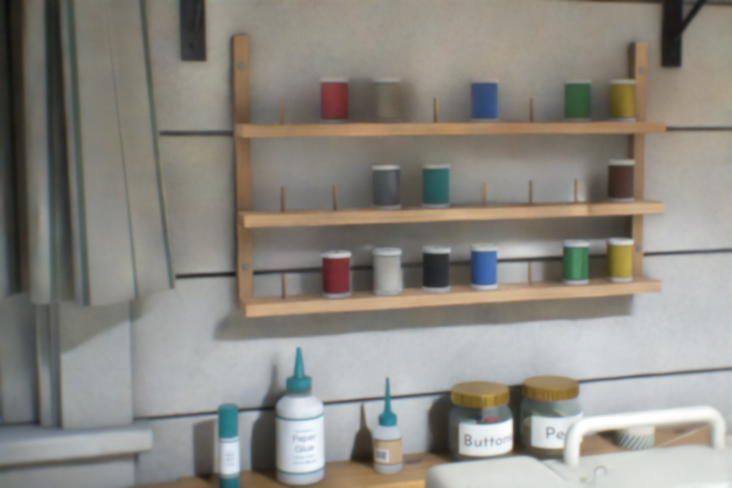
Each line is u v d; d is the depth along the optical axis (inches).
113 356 40.85
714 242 48.99
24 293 41.01
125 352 40.98
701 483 31.44
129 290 37.14
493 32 44.79
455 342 45.62
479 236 45.49
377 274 42.48
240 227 41.76
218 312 42.45
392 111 41.76
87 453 40.10
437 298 42.74
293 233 43.06
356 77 43.22
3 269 37.33
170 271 39.25
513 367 46.55
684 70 47.67
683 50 47.55
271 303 40.76
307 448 41.31
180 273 41.88
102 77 35.95
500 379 46.42
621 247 45.37
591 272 47.24
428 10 43.85
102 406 40.91
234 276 42.53
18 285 38.76
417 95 44.06
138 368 41.73
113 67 37.11
